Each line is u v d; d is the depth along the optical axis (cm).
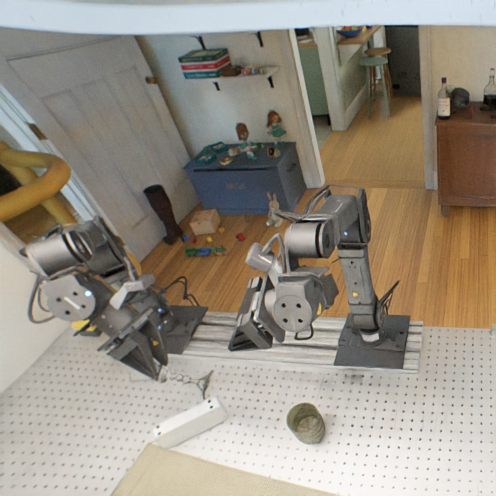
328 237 63.9
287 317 56.0
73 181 228.0
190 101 294.5
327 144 410.7
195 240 294.9
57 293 55.4
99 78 230.2
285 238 60.5
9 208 148.7
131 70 250.8
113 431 96.1
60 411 99.8
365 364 107.9
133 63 250.4
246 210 317.9
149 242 284.5
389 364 108.0
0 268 102.4
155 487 86.4
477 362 114.2
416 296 255.5
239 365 112.2
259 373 110.5
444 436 98.5
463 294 256.9
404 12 23.4
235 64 274.1
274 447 95.2
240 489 87.2
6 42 190.4
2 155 180.0
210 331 116.6
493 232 302.5
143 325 70.3
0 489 86.0
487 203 301.3
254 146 288.1
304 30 392.7
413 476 91.3
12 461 90.4
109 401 102.3
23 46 196.0
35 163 178.7
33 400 102.0
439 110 257.0
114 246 81.9
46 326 114.1
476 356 115.7
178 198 308.7
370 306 98.6
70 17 24.0
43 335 113.4
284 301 55.3
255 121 306.5
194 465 90.6
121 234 259.0
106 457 91.5
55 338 116.9
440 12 23.4
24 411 99.7
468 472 92.1
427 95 287.1
